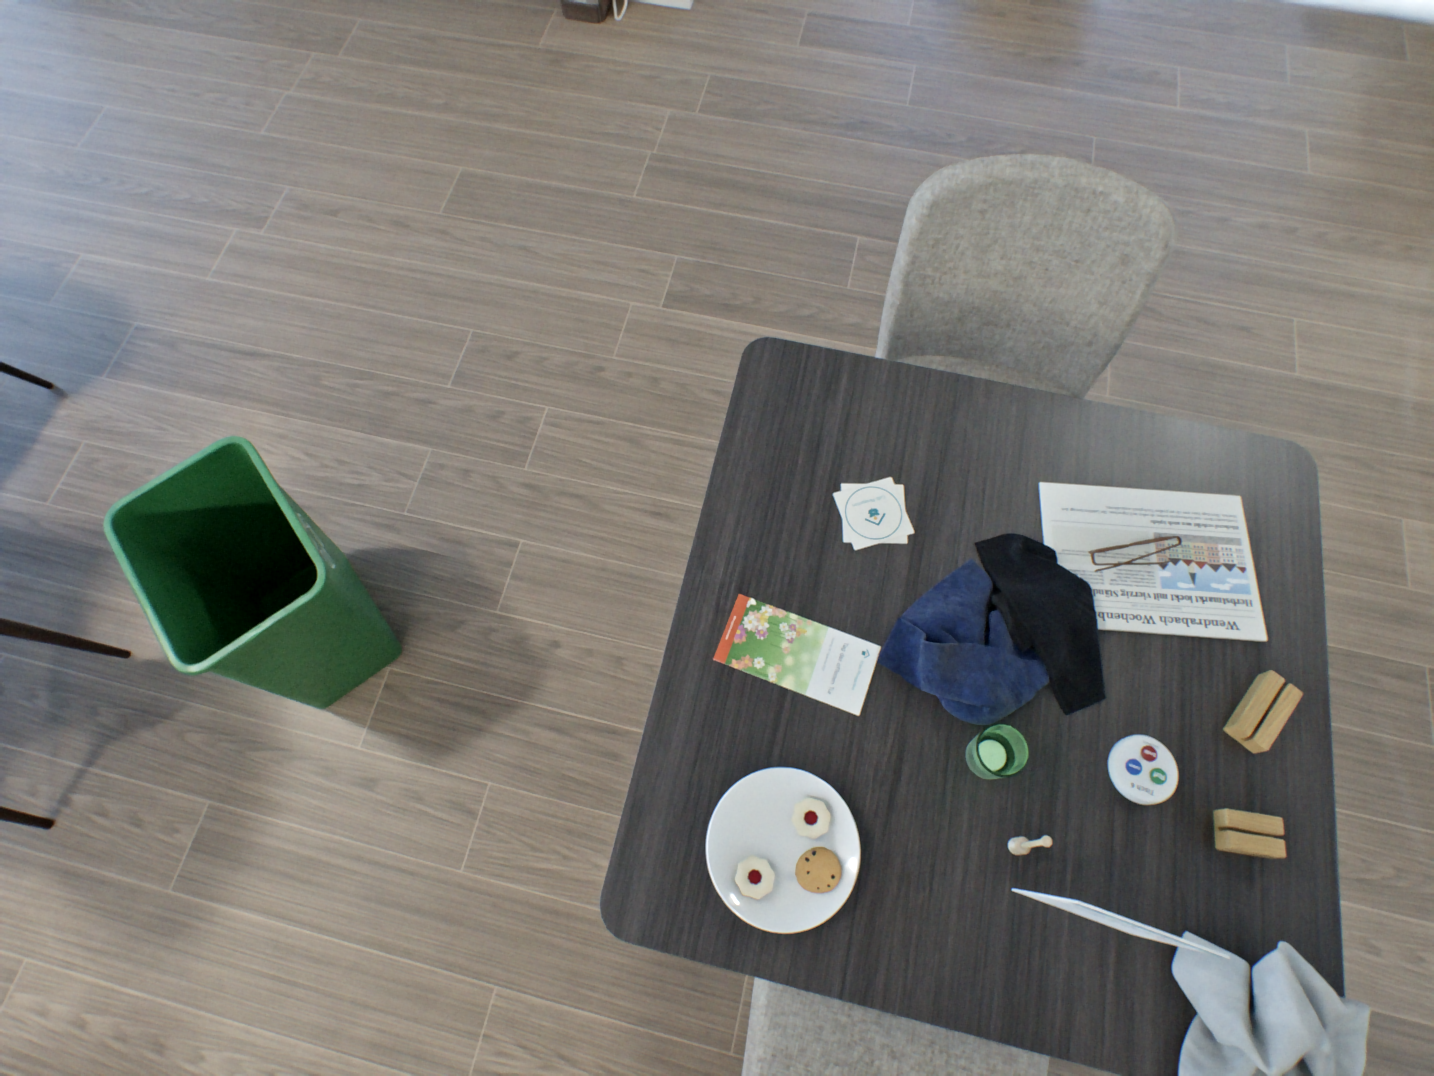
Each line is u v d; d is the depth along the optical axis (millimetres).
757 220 2405
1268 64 2631
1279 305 2267
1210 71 2622
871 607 1168
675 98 2603
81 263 2384
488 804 1791
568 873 1735
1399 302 2266
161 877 1741
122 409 2190
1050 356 1595
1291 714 1101
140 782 1817
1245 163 2469
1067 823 1053
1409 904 1686
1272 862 1031
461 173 2494
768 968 994
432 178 2488
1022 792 1068
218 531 1728
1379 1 2739
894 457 1258
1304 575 1176
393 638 1870
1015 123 2543
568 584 1982
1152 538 1195
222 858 1754
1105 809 1058
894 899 1022
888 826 1055
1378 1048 1590
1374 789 1774
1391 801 1764
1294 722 1097
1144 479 1238
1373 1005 1618
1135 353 2212
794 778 1064
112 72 2691
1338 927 1001
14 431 2169
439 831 1770
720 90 2614
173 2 2820
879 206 2420
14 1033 1634
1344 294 2279
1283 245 2348
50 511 2077
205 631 1587
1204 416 2135
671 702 1120
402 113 2597
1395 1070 1575
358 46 2720
